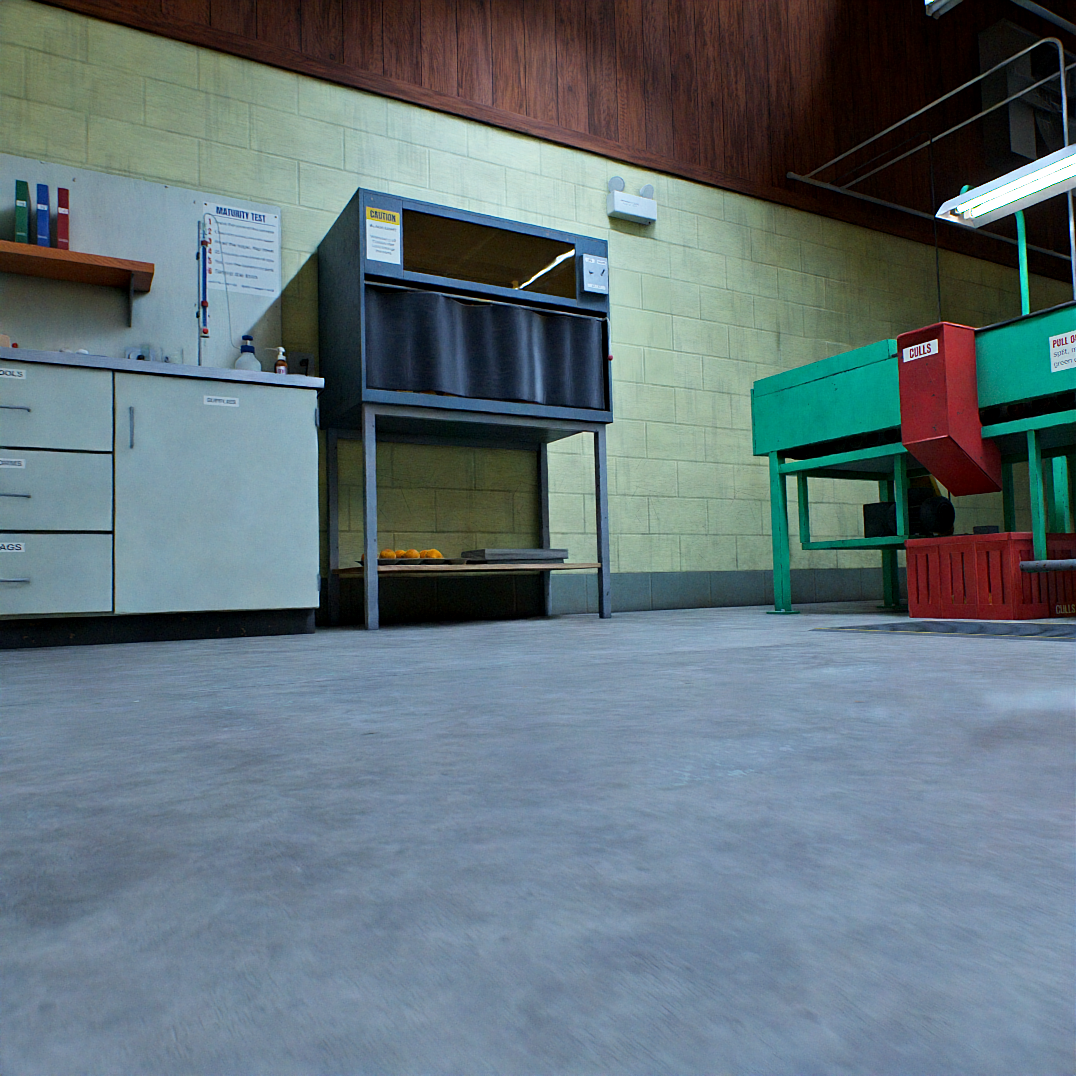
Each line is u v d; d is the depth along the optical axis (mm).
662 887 413
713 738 800
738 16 5068
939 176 5945
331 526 3564
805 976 317
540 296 3496
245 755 776
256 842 505
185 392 2731
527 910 388
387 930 370
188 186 3427
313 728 918
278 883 433
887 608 3897
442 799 596
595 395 3630
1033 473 2638
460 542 3928
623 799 583
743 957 334
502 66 4237
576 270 3592
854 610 3764
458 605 3903
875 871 428
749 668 1421
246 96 3563
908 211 5648
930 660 1476
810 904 387
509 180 4172
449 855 471
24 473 2498
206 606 2724
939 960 327
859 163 5532
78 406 2578
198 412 2747
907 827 501
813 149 5323
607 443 4369
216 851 489
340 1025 290
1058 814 520
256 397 2840
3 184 3090
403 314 3231
